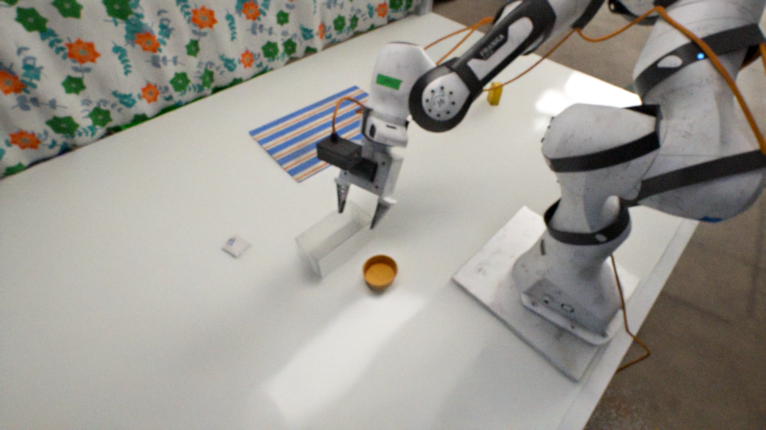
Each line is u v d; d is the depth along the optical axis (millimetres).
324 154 586
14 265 739
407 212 854
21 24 784
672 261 785
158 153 969
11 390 589
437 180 926
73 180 898
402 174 938
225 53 1112
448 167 959
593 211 502
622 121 434
